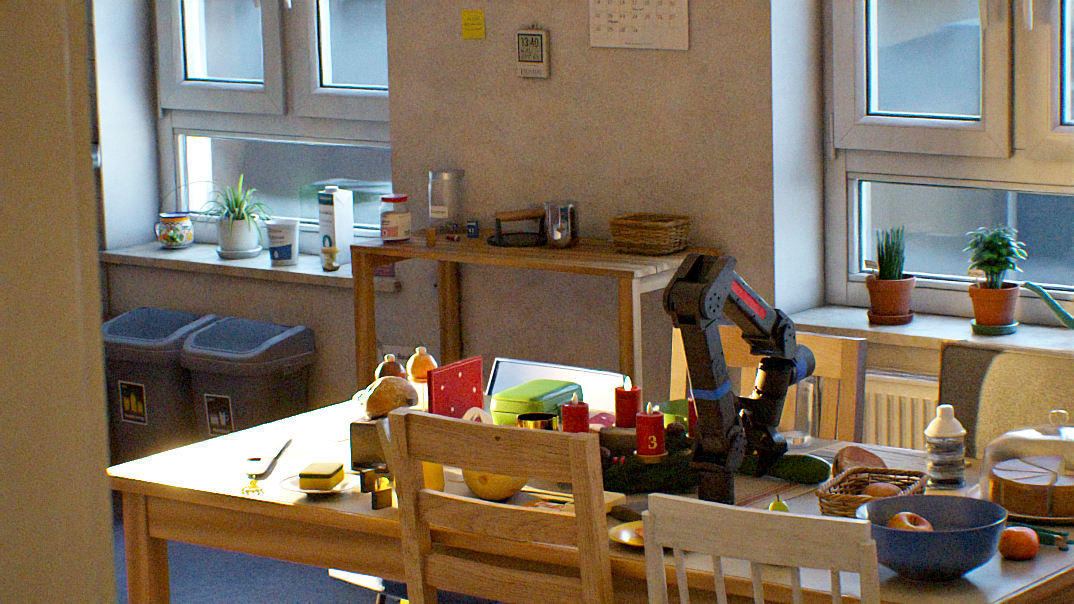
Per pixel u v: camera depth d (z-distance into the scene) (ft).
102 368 6.546
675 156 24.188
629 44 24.268
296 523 16.835
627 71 24.352
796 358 16.732
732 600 15.042
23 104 6.240
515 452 15.244
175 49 28.417
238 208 27.601
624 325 23.154
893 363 23.218
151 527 17.569
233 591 23.984
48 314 6.348
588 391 19.229
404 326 26.267
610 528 15.901
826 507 15.612
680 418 17.729
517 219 24.550
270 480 17.242
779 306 23.863
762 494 16.530
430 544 15.961
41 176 6.298
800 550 14.225
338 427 18.595
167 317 27.151
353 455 17.292
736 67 23.690
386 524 16.223
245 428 26.251
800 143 23.913
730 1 23.628
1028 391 17.393
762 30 23.485
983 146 23.204
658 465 16.488
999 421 17.529
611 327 24.860
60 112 6.327
